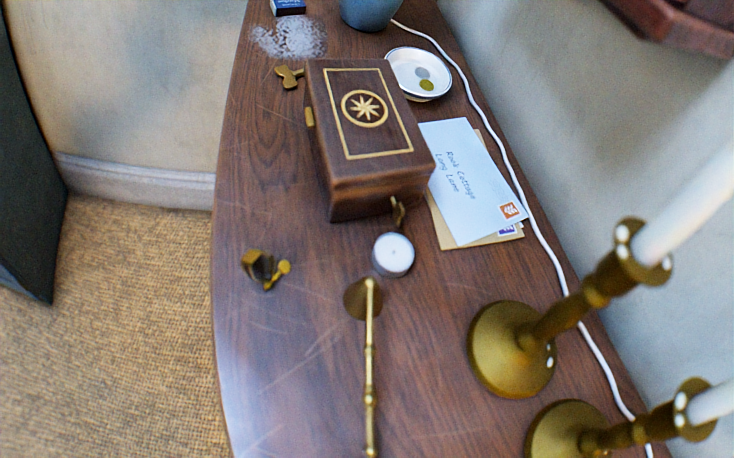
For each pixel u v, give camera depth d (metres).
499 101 0.576
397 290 0.288
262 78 0.419
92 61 0.545
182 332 0.602
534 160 0.488
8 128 0.343
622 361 0.307
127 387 0.369
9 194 0.301
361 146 0.313
